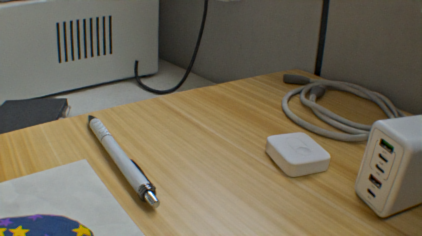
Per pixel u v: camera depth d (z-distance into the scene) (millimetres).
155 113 318
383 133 184
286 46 509
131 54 615
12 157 231
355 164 249
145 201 198
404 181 174
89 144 259
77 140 263
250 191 216
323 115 319
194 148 263
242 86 398
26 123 398
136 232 176
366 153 200
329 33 440
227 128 297
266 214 195
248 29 565
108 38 575
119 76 617
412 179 176
